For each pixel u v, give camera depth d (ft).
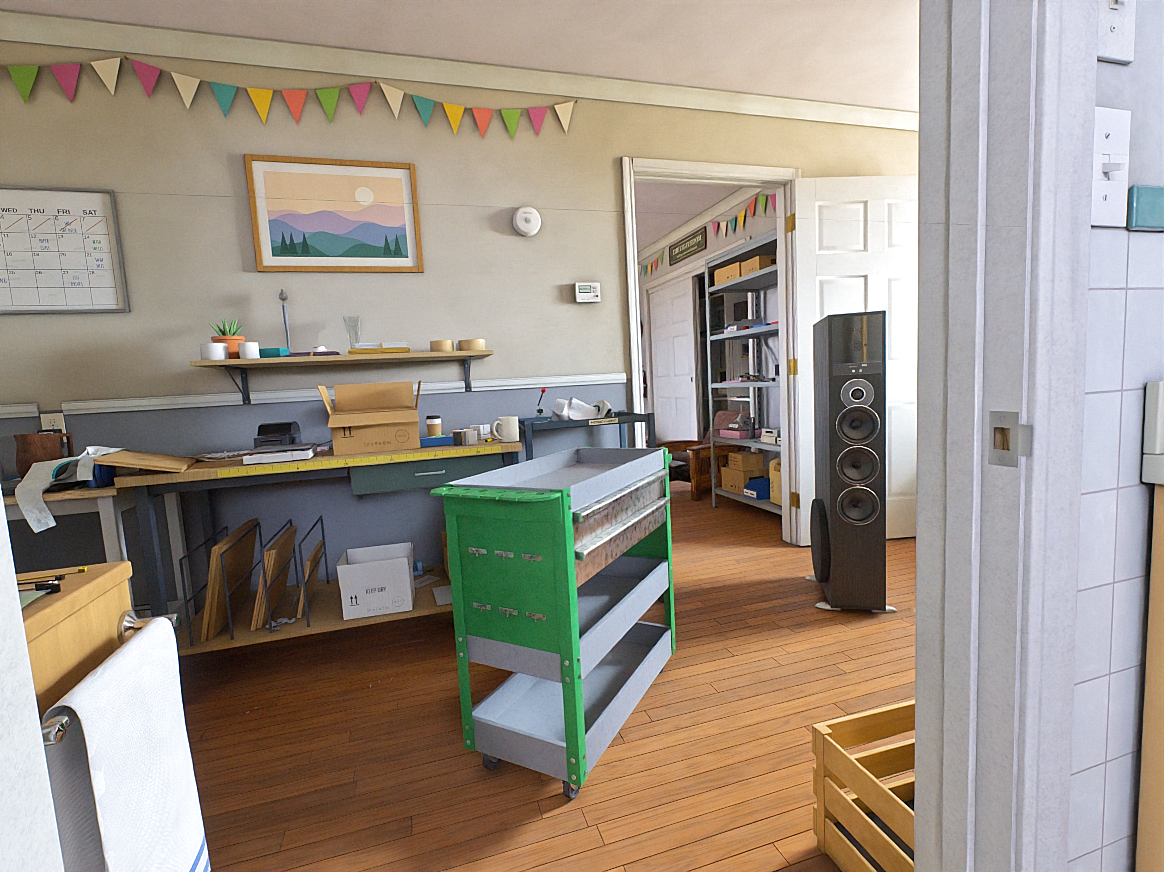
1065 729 1.919
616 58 7.986
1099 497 1.953
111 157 6.911
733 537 11.159
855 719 3.827
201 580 7.579
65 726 1.552
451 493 4.143
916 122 10.408
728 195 14.391
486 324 8.429
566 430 8.937
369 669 6.633
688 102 9.062
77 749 1.719
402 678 6.381
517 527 4.199
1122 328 1.917
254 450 6.264
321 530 7.756
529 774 4.692
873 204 9.758
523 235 8.449
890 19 7.438
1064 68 1.699
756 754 4.781
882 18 7.407
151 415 7.254
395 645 7.224
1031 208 1.748
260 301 7.518
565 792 4.335
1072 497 1.834
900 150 10.420
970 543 1.983
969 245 1.897
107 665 1.815
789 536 10.555
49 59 6.657
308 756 5.088
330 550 8.035
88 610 2.002
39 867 1.374
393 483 6.480
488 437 7.473
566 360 8.844
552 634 4.161
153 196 7.070
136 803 1.856
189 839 2.142
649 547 6.173
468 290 8.311
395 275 7.993
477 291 8.350
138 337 7.145
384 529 8.232
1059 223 1.745
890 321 10.006
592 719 5.008
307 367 7.753
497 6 6.755
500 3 6.705
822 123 9.876
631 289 9.014
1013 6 1.735
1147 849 2.098
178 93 7.060
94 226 6.895
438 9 6.749
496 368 8.528
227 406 7.502
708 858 3.779
